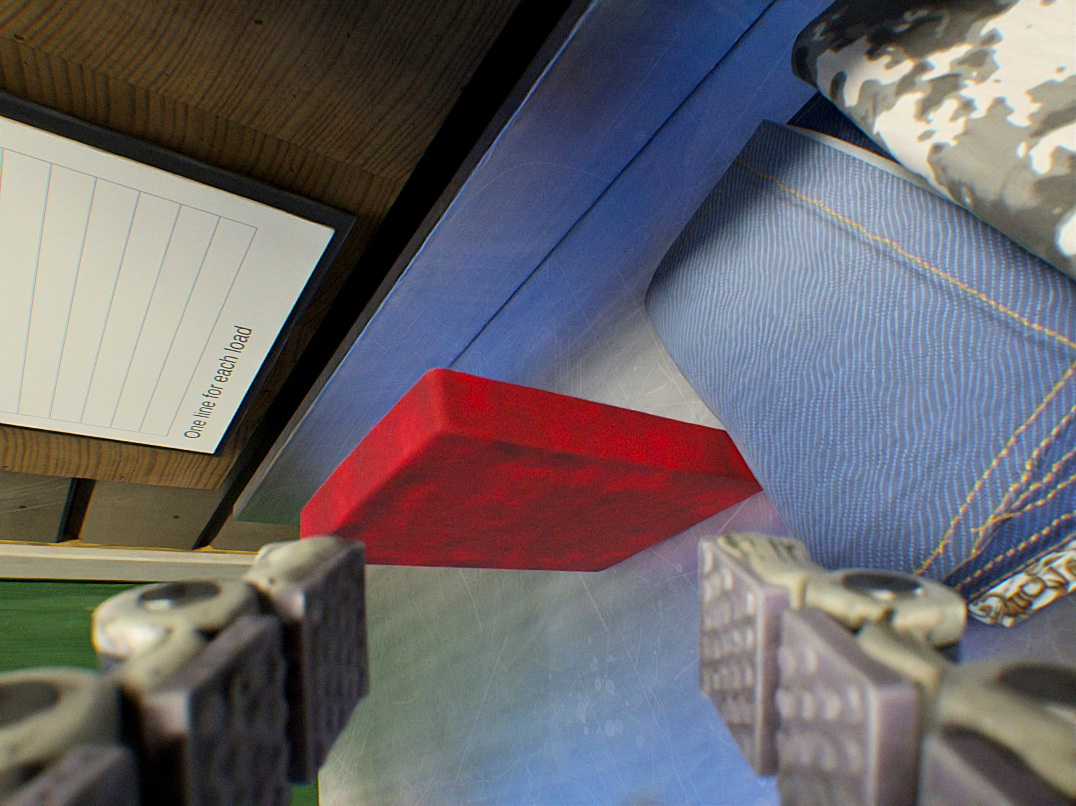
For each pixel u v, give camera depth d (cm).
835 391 18.3
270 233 29.8
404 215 38.1
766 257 21.2
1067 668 5.0
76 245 28.5
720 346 21.5
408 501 17.9
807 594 7.1
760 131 22.9
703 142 26.8
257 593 7.5
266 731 6.3
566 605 29.0
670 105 27.9
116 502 59.5
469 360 39.1
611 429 18.1
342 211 29.9
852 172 19.3
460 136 34.4
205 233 29.2
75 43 23.9
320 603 7.7
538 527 21.4
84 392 36.7
